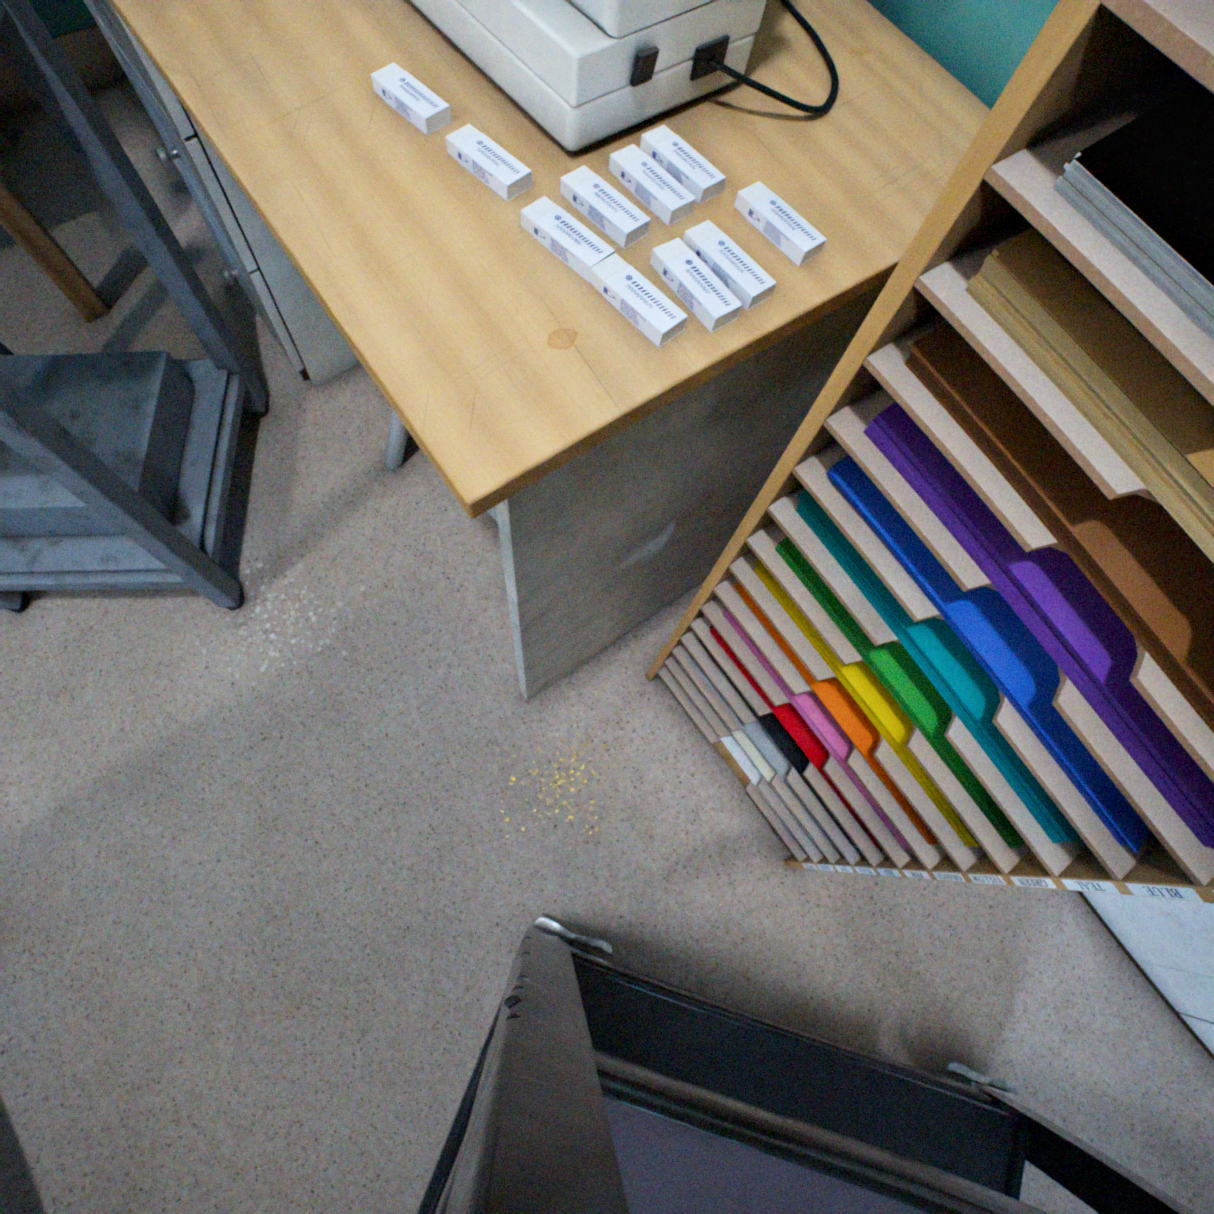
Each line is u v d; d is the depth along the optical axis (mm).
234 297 1314
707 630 843
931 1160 800
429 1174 916
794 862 1038
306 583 1158
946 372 357
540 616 754
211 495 1046
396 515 1205
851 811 783
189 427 1062
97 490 726
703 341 457
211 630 1121
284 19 525
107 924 975
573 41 419
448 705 1119
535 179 489
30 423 616
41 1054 918
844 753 728
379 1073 950
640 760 1117
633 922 1044
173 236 870
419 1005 984
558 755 1110
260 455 1219
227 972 972
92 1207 874
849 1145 410
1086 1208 965
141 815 1026
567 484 504
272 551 1169
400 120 499
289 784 1062
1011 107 238
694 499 743
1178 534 341
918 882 1091
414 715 1110
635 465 555
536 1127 269
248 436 1228
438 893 1034
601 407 436
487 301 453
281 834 1038
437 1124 936
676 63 472
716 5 449
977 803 553
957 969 1054
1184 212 235
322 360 1221
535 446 424
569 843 1072
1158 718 366
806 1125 423
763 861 1085
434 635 1150
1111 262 246
